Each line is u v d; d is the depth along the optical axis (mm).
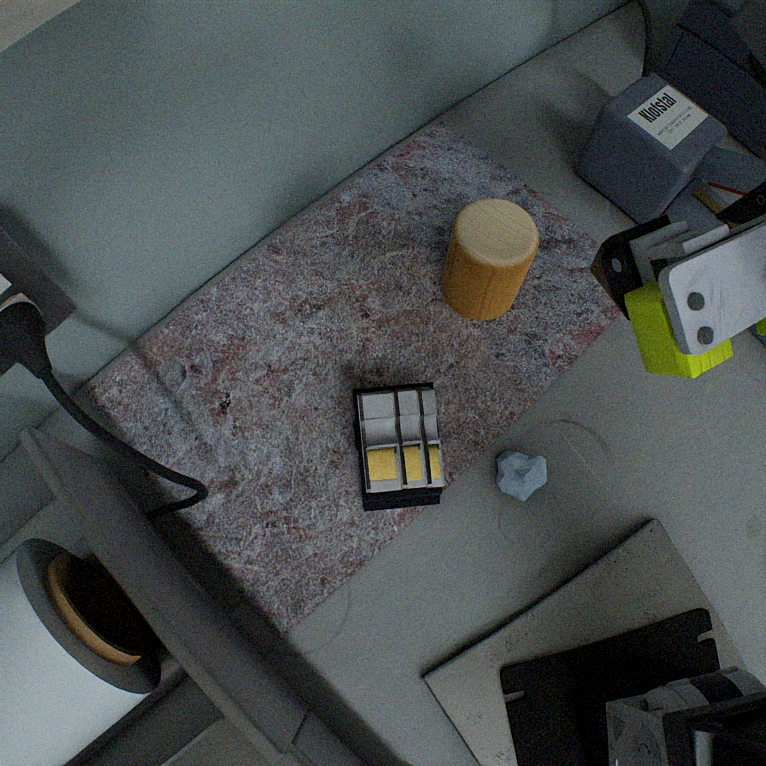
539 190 547
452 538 442
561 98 592
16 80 241
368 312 501
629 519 444
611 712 318
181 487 452
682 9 668
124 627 345
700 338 154
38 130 275
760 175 405
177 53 305
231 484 453
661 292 156
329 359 487
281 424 469
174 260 461
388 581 431
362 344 491
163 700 376
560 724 376
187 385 480
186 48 307
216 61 331
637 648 393
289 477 455
